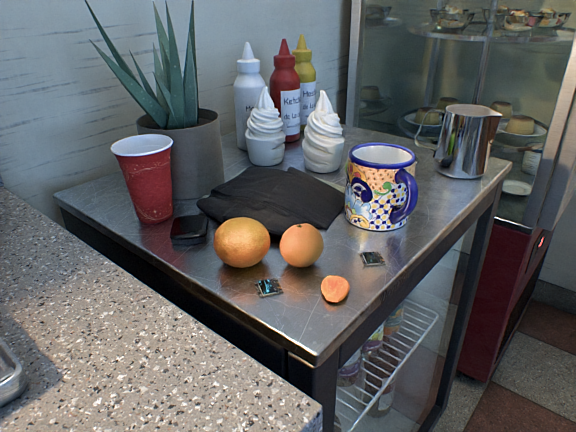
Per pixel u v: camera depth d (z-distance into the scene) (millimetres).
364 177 548
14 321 388
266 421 297
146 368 339
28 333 374
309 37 1126
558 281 1678
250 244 478
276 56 829
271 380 327
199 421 297
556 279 1680
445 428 1264
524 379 1413
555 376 1421
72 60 694
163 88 587
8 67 628
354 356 765
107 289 427
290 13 1045
